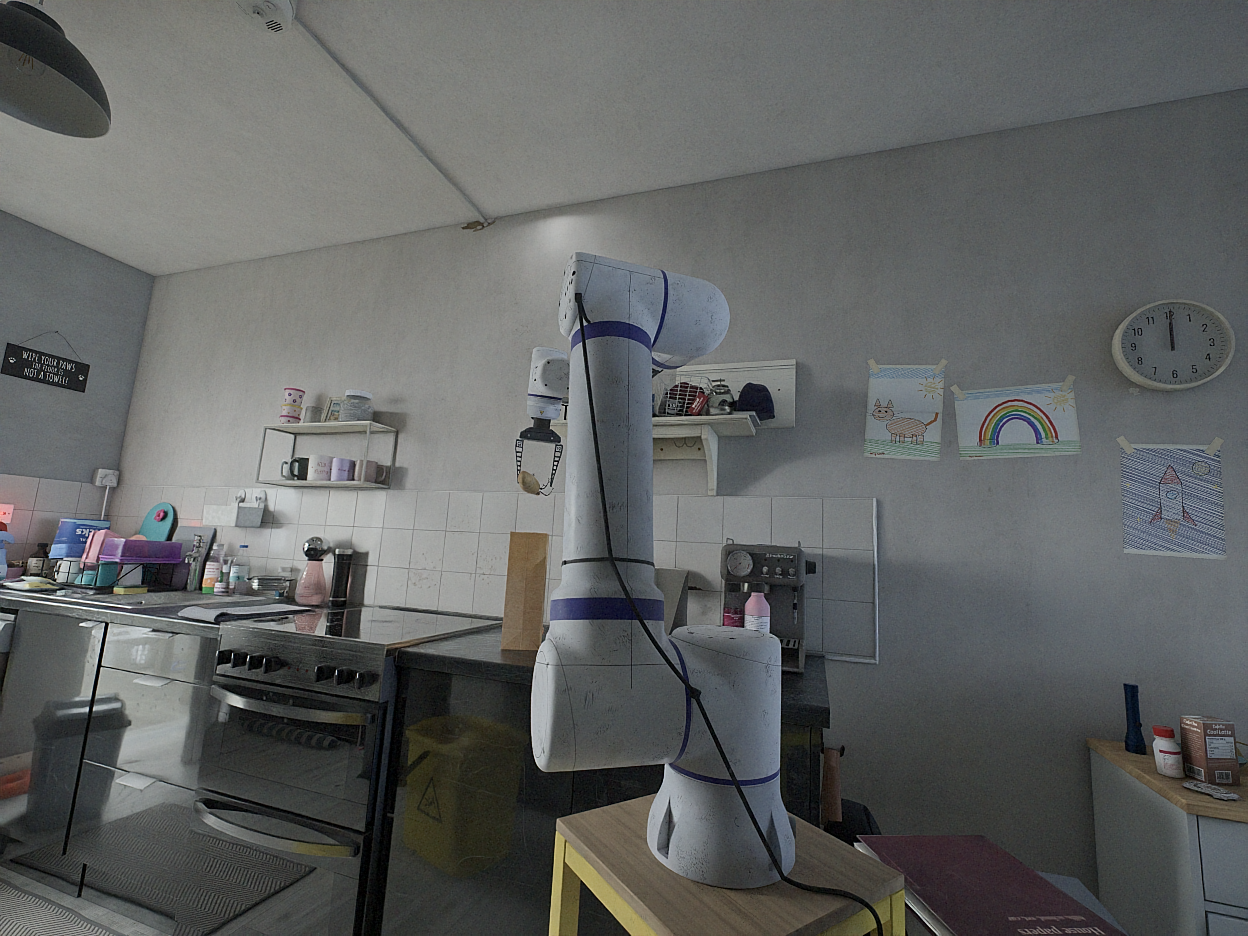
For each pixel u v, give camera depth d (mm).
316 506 2328
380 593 2151
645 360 817
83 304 2676
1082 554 1448
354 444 2323
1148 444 1438
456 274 2287
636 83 1581
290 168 2030
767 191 1895
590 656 653
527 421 2064
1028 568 1482
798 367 1766
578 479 746
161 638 1683
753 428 1715
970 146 1700
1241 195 1457
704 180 1975
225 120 1809
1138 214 1527
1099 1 1288
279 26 1383
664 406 1785
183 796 1556
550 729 613
